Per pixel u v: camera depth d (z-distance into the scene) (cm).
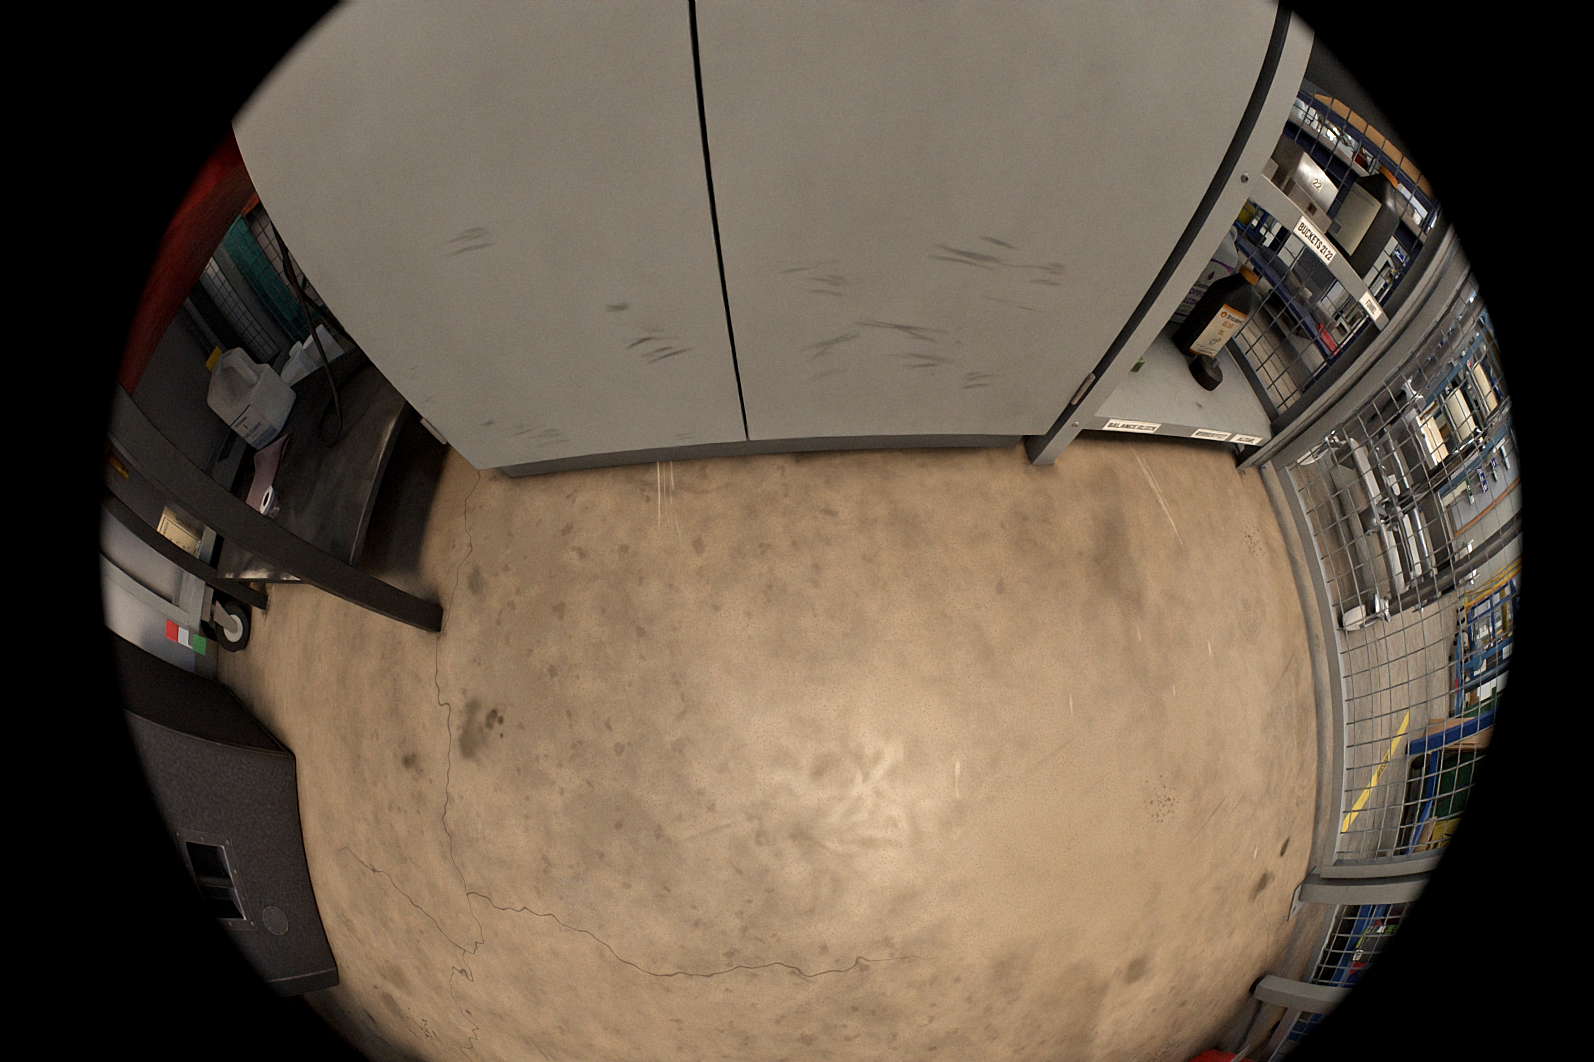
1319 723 39.0
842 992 30.6
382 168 11.4
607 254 25.1
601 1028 24.9
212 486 10.3
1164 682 45.4
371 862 28.9
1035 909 34.4
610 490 54.8
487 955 27.2
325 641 42.5
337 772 33.9
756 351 36.5
